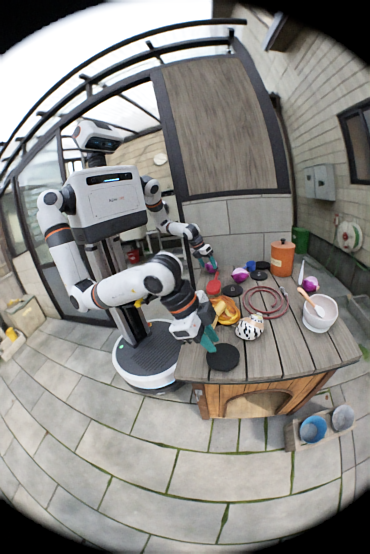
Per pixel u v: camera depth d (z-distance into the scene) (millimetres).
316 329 370
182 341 301
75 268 419
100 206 477
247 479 289
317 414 388
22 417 532
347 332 308
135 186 566
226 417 615
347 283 1249
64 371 1051
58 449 415
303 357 314
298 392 409
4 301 1509
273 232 814
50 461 306
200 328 298
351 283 1170
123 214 554
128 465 426
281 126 1740
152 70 424
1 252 1487
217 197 803
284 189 684
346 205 1062
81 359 1185
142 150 2568
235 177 727
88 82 462
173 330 288
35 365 1082
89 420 674
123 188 526
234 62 313
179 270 286
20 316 1431
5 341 1280
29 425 496
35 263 1463
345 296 1160
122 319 853
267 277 706
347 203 1034
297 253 2325
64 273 398
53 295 1627
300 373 283
